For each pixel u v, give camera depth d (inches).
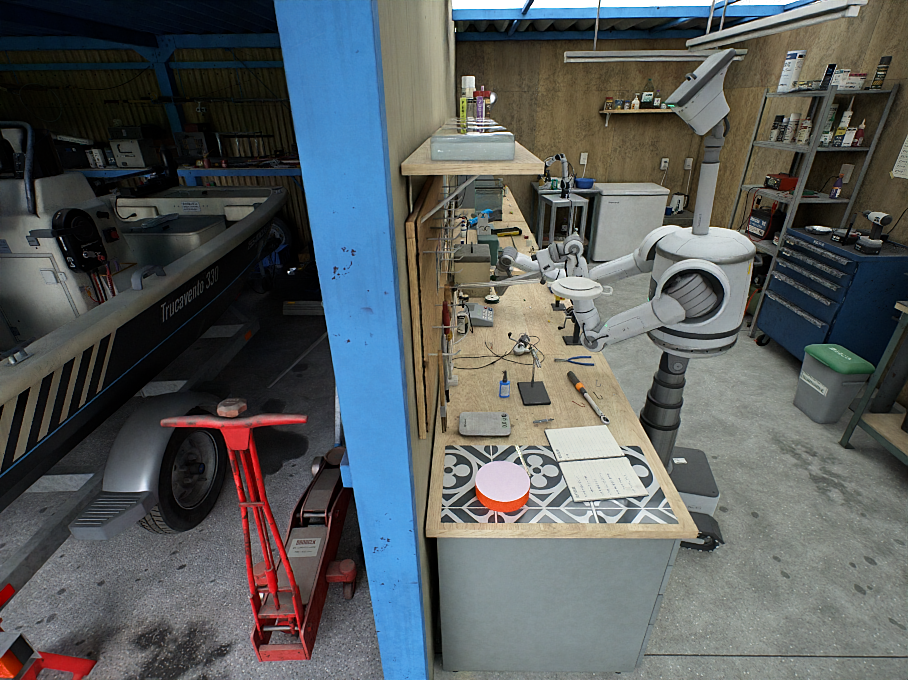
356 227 24.59
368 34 20.48
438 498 48.68
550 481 50.68
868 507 83.09
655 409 73.10
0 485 47.93
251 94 198.27
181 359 133.87
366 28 20.38
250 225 98.82
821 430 102.56
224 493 87.46
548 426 59.33
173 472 74.75
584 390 65.04
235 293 106.91
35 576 72.33
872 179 118.28
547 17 139.76
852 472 90.93
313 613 60.96
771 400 112.98
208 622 65.65
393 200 27.25
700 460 81.02
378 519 35.24
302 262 215.28
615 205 196.63
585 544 47.01
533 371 65.18
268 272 202.84
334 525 72.70
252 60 192.41
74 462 95.46
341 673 59.61
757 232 145.67
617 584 50.01
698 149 206.39
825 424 104.44
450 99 125.71
